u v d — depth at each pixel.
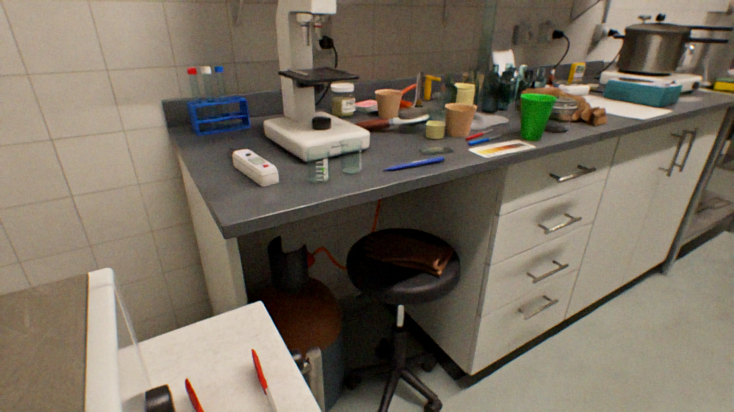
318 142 0.817
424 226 1.341
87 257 1.086
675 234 1.871
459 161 0.858
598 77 1.931
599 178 1.254
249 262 1.365
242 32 1.073
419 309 1.492
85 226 1.053
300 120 0.943
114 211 1.077
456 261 1.114
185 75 1.041
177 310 1.291
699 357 1.531
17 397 0.192
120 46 0.944
